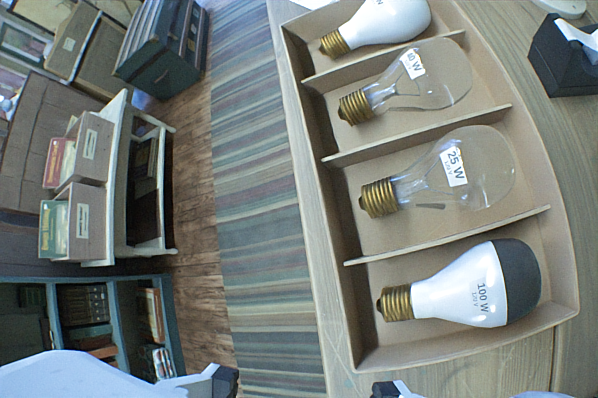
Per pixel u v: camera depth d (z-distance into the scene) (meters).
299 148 0.222
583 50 0.090
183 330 1.320
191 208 1.435
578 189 0.113
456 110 0.166
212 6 1.845
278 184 1.208
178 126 1.638
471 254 0.120
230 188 1.327
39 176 0.976
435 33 0.180
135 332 1.293
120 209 1.119
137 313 1.317
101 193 1.008
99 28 1.433
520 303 0.088
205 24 1.728
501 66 0.123
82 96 1.293
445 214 0.159
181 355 1.281
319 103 0.218
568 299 0.088
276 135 1.263
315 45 0.232
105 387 0.050
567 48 0.083
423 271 0.159
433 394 0.136
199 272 1.331
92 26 1.342
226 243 1.278
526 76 0.142
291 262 1.111
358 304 0.174
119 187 1.139
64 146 1.075
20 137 0.869
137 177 1.470
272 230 1.179
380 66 0.188
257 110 1.347
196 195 1.435
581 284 0.100
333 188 0.198
